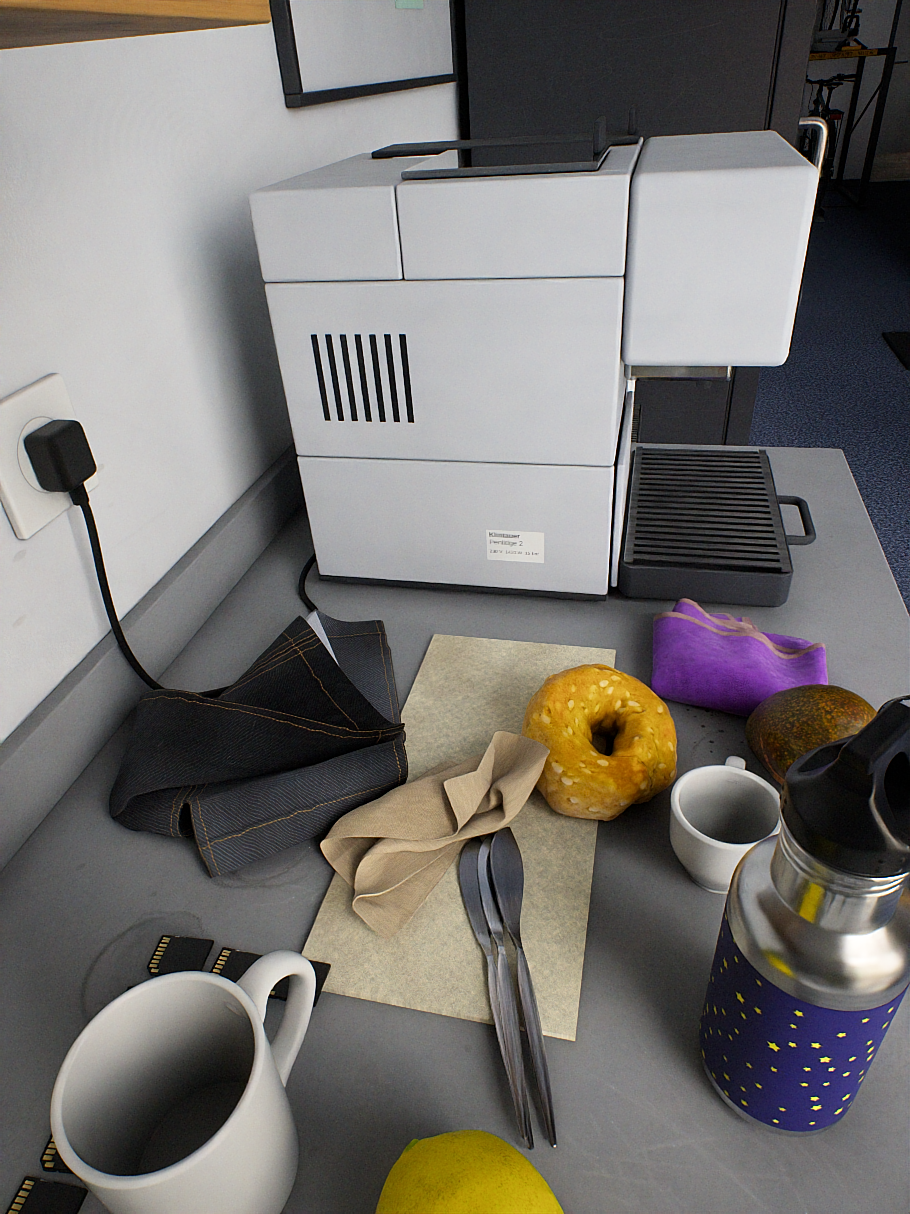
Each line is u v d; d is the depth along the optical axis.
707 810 0.477
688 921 0.444
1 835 0.502
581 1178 0.346
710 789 0.470
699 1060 0.383
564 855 0.481
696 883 0.462
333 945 0.442
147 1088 0.355
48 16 0.230
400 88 1.123
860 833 0.254
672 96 1.365
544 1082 0.372
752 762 0.538
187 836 0.509
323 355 0.620
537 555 0.680
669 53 1.332
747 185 0.492
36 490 0.518
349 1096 0.380
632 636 0.663
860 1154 0.347
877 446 3.044
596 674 0.539
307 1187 0.350
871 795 0.250
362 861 0.474
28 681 0.538
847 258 5.587
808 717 0.470
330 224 0.562
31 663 0.540
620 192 0.510
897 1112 0.359
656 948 0.432
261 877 0.488
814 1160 0.346
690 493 0.764
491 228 0.540
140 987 0.331
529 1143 0.352
